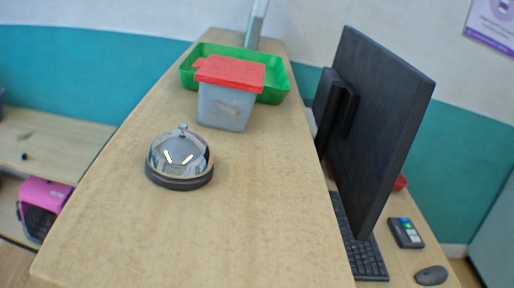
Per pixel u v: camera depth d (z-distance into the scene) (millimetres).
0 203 1215
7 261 1059
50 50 1188
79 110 1357
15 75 1195
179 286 251
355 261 781
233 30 1284
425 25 1378
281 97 648
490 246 1871
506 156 1791
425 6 1335
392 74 569
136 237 280
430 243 944
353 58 789
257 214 365
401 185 1143
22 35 1111
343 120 720
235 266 290
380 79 616
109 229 275
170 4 1212
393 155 525
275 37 1342
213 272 276
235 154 462
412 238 901
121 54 1274
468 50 1453
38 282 199
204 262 283
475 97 1578
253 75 511
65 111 1345
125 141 410
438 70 1489
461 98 1572
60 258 222
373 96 637
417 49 1430
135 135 430
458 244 2097
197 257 286
